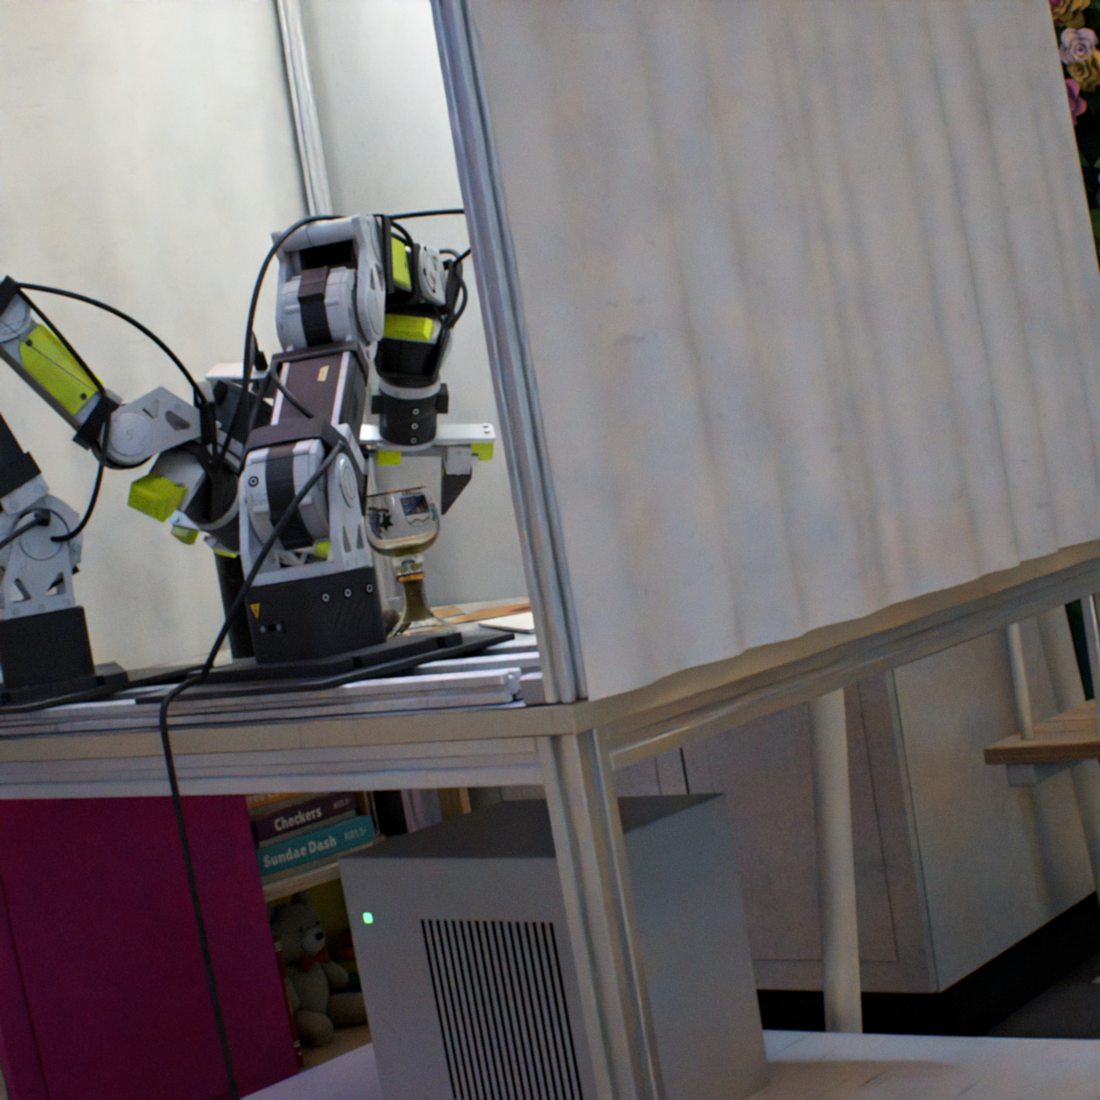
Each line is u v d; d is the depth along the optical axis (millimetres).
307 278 1660
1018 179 1793
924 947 2662
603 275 1320
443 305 1900
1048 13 1888
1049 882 2941
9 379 2153
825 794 2328
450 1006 1931
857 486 1514
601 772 1299
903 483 1579
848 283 1547
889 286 1587
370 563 2526
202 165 2394
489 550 2435
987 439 1676
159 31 2366
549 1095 1866
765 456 1420
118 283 2279
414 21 2405
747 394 1415
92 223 2265
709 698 1393
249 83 2464
